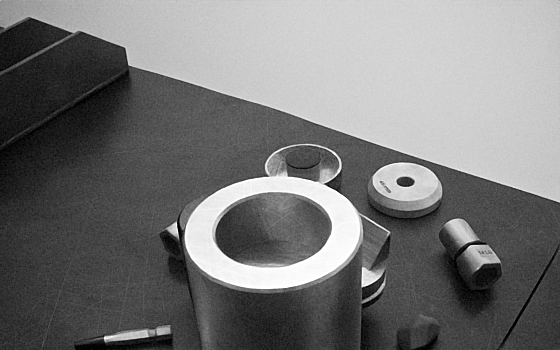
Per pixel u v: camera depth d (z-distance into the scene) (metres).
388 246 0.359
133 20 0.907
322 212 0.257
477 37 0.653
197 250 0.243
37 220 0.456
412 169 0.459
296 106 0.827
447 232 0.402
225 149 0.509
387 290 0.392
